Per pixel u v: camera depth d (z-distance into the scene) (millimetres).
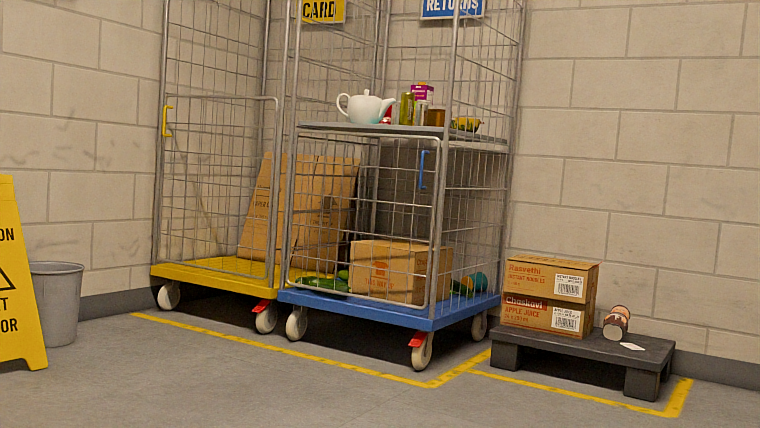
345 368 2420
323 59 3402
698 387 2515
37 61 2504
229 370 2300
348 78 3051
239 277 2894
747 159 2514
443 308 2575
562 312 2538
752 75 2497
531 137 2904
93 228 2789
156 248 3026
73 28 2615
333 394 2143
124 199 2906
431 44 3071
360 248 2660
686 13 2595
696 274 2612
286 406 2009
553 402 2226
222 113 3359
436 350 2750
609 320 2540
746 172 2518
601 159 2768
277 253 3322
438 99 3107
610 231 2761
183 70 3113
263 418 1905
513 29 2887
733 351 2560
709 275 2590
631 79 2700
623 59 2712
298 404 2033
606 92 2748
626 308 2608
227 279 2828
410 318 2411
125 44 2827
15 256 2158
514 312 2628
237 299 3421
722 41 2540
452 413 2056
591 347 2411
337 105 2705
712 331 2593
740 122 2521
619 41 2717
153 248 3023
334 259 3168
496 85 2971
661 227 2667
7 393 1946
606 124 2753
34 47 2488
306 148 3472
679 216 2634
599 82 2760
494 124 2982
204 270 2998
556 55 2840
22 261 2173
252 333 2796
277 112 2667
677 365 2653
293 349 2609
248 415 1918
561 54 2830
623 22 2707
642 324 2714
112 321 2817
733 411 2273
